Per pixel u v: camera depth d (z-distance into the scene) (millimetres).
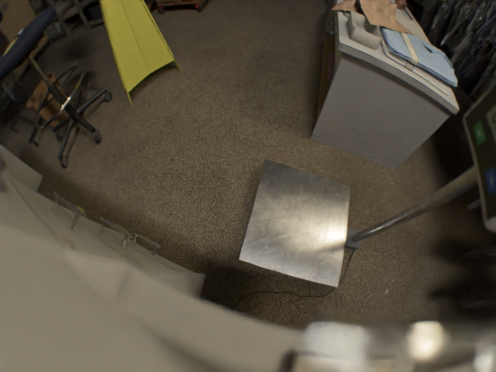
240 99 1082
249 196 883
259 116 1039
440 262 749
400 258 774
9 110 1280
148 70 1034
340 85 661
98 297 88
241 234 824
